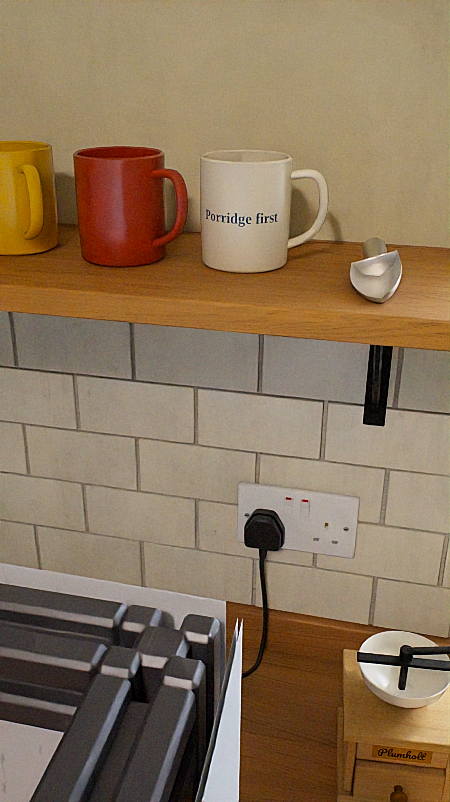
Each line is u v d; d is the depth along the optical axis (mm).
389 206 777
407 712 809
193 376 897
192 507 974
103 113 806
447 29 701
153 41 765
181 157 806
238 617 1019
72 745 130
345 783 822
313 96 751
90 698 139
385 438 871
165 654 150
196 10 744
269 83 756
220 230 674
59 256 738
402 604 960
